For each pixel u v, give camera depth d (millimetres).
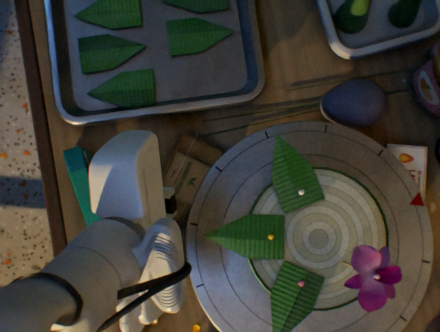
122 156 619
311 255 687
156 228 580
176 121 815
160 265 591
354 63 826
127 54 819
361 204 694
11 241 1647
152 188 663
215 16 832
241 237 683
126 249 591
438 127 816
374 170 742
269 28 832
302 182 692
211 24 826
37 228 1652
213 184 739
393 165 743
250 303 722
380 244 689
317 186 694
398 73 825
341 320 720
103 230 598
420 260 729
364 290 593
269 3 836
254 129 814
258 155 743
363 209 694
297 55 827
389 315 721
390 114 818
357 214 693
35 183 1667
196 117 816
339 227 691
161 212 686
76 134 812
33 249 1645
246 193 738
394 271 592
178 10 833
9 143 1680
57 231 796
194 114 816
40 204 1660
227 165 742
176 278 586
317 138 746
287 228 691
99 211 638
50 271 534
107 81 815
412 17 805
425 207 737
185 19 827
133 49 820
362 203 695
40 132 812
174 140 812
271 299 678
